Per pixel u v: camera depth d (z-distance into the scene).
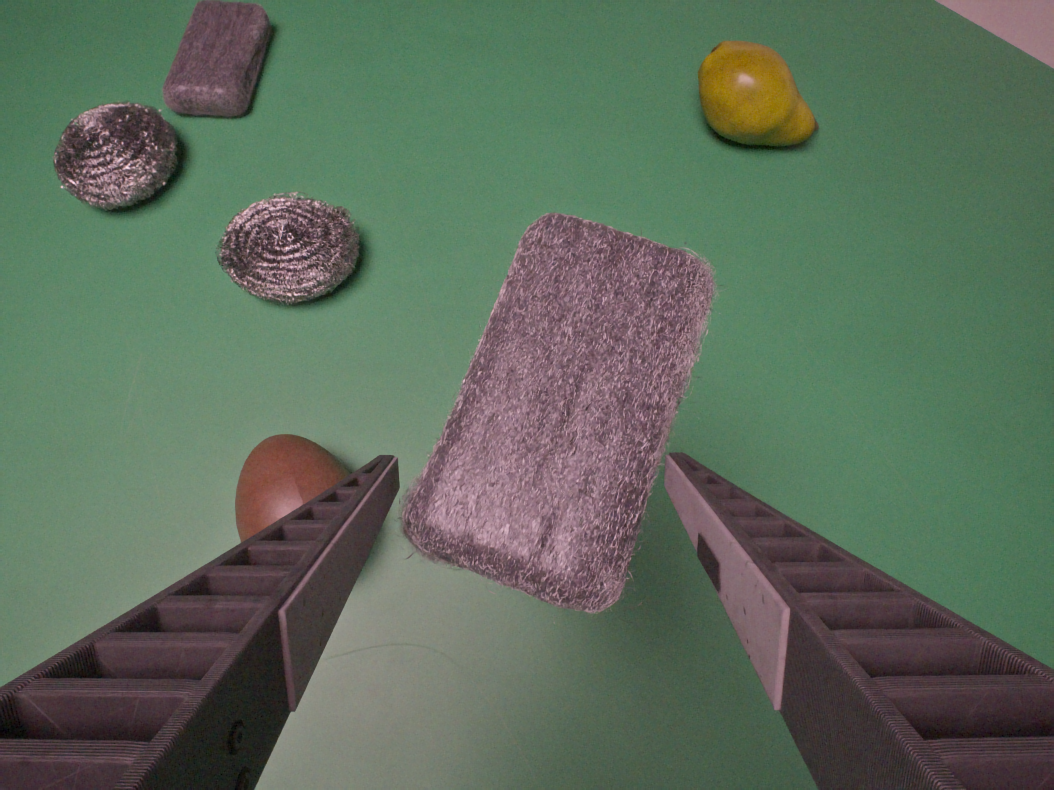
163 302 0.393
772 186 0.442
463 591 0.327
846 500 0.351
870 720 0.065
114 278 0.400
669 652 0.317
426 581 0.329
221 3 0.470
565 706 0.306
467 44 0.494
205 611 0.088
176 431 0.359
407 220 0.423
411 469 0.353
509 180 0.439
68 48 0.484
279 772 0.292
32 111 0.457
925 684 0.068
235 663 0.074
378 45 0.492
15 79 0.470
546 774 0.294
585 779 0.294
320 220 0.384
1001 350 0.392
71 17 0.499
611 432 0.152
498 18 0.507
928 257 0.420
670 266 0.169
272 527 0.115
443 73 0.480
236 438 0.358
